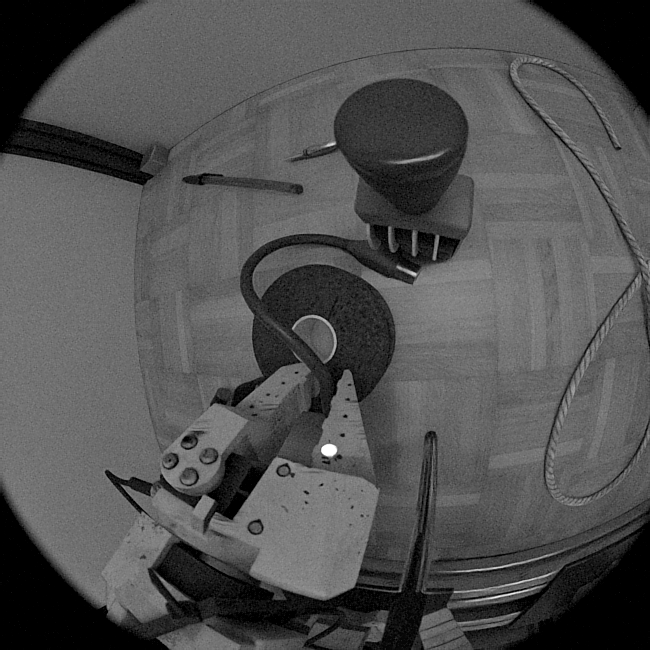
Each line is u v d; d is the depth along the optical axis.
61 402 0.143
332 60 0.147
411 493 0.151
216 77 0.142
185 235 0.214
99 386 0.196
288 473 0.066
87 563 0.078
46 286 0.137
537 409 0.121
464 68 0.115
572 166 0.098
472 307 0.135
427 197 0.054
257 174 0.182
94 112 0.107
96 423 0.181
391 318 0.147
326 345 0.168
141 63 0.086
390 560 0.155
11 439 0.067
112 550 0.124
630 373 0.088
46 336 0.136
